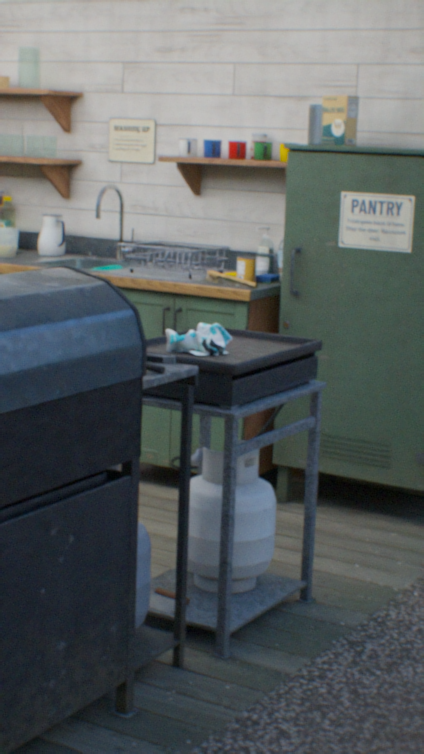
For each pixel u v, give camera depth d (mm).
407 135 5296
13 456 2779
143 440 5456
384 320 4926
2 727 2880
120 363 3085
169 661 3695
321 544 4803
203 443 4317
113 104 6018
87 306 3037
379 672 3678
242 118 5678
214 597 4015
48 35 6151
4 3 6257
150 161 5949
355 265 4955
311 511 4141
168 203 5941
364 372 5002
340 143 5119
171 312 5282
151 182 5973
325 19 5407
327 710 3422
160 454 5416
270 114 5605
